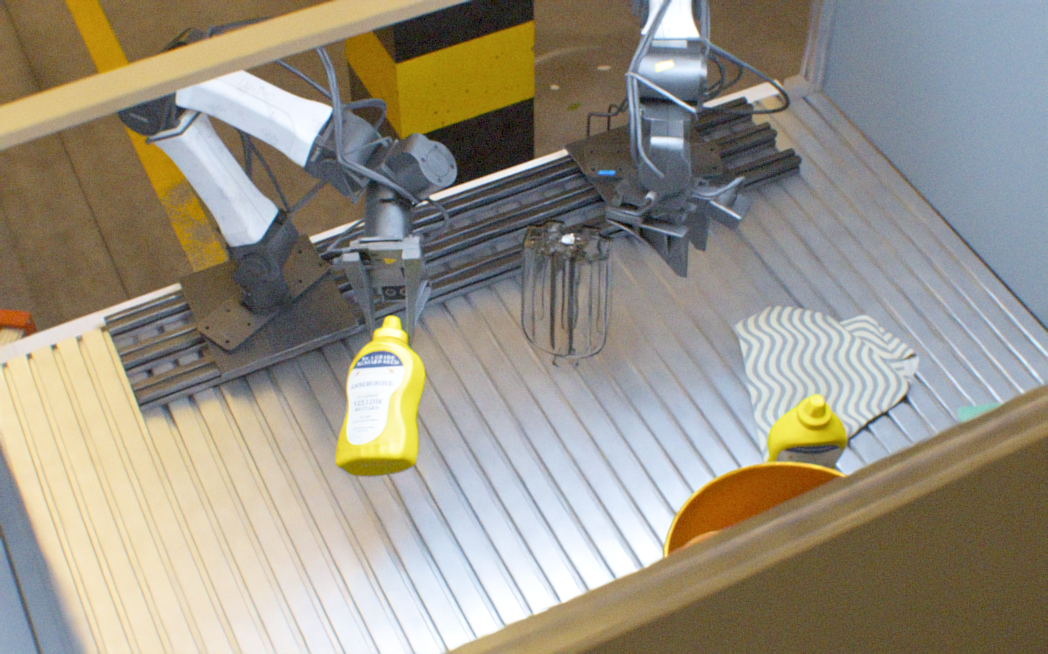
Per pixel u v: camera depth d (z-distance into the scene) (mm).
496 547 1805
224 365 1951
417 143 1700
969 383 1960
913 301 2059
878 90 2206
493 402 1951
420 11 1243
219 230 1996
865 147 2268
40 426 1933
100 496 1859
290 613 1760
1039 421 957
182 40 1721
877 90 2209
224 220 1880
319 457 1896
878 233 2152
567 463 1886
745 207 1714
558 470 1879
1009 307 2048
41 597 1761
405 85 2895
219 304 2022
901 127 2185
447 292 2063
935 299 2071
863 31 2185
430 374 1983
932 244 2130
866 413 1917
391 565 1789
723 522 1740
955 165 2091
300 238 2102
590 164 2179
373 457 1645
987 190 2041
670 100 1667
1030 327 2024
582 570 1782
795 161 2205
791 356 1964
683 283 2085
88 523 1846
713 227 2157
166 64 1186
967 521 993
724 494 1721
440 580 1789
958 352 1997
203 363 1961
